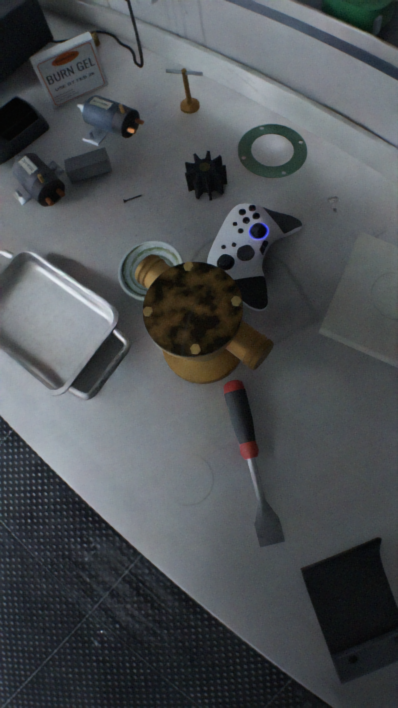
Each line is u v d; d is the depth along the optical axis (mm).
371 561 558
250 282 664
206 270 567
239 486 619
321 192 735
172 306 558
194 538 605
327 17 425
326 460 617
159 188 766
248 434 616
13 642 1413
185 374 657
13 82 889
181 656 1361
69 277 700
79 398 676
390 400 631
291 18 456
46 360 694
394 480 599
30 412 677
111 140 808
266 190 745
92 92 851
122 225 752
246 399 630
